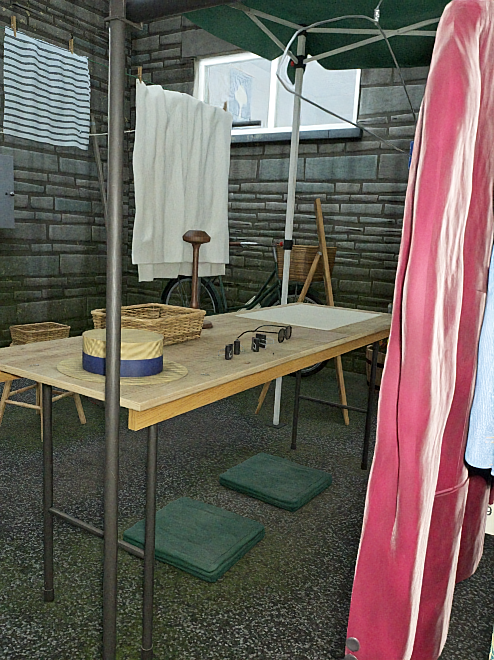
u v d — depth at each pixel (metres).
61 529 1.960
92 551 1.839
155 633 1.483
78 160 5.054
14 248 4.634
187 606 1.596
